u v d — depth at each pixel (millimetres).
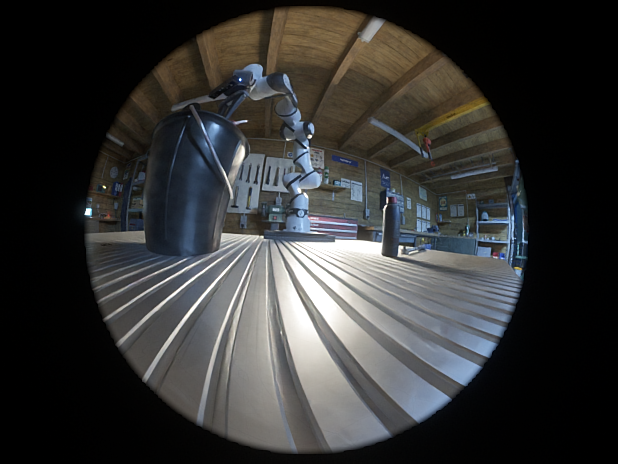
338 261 294
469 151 840
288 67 679
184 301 72
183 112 115
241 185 1686
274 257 292
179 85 422
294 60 589
